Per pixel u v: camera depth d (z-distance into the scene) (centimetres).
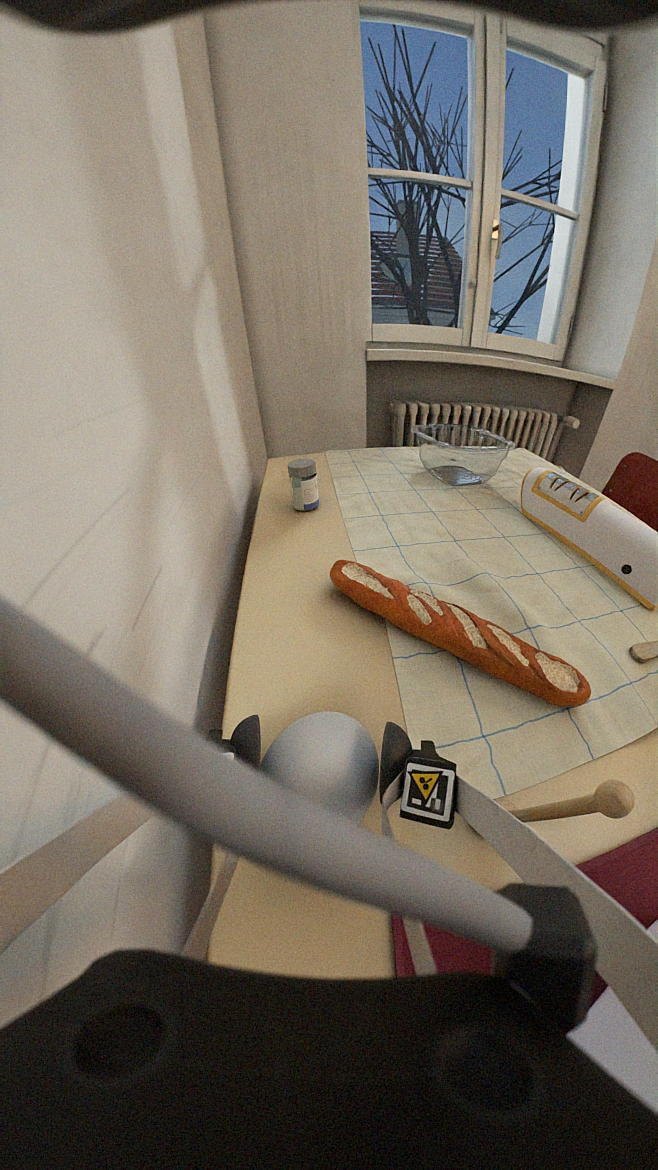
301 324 63.1
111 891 8.2
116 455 14.9
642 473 48.5
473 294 74.0
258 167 33.9
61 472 10.5
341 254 50.5
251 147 30.2
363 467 51.8
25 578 8.5
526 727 15.9
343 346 68.1
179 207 18.6
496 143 35.0
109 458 14.2
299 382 74.7
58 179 5.5
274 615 26.0
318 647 23.0
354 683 20.3
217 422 36.6
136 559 16.9
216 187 30.2
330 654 22.4
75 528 11.5
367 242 63.1
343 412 82.2
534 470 33.6
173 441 23.0
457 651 19.8
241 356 55.0
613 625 20.6
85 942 5.7
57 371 9.4
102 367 12.7
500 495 41.0
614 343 64.5
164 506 21.2
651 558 20.4
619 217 38.9
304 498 38.4
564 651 19.3
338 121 26.8
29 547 8.8
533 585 25.8
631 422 80.6
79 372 10.9
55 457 10.0
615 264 49.7
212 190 28.3
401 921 9.0
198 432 29.3
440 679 19.7
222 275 38.1
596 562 26.6
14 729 6.9
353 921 9.5
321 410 81.3
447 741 16.2
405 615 22.0
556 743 14.6
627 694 15.1
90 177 7.1
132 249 13.0
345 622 24.7
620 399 74.5
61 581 10.5
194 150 18.8
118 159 8.3
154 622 18.3
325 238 47.5
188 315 24.8
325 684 20.5
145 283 15.6
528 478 34.1
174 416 23.1
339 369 72.8
